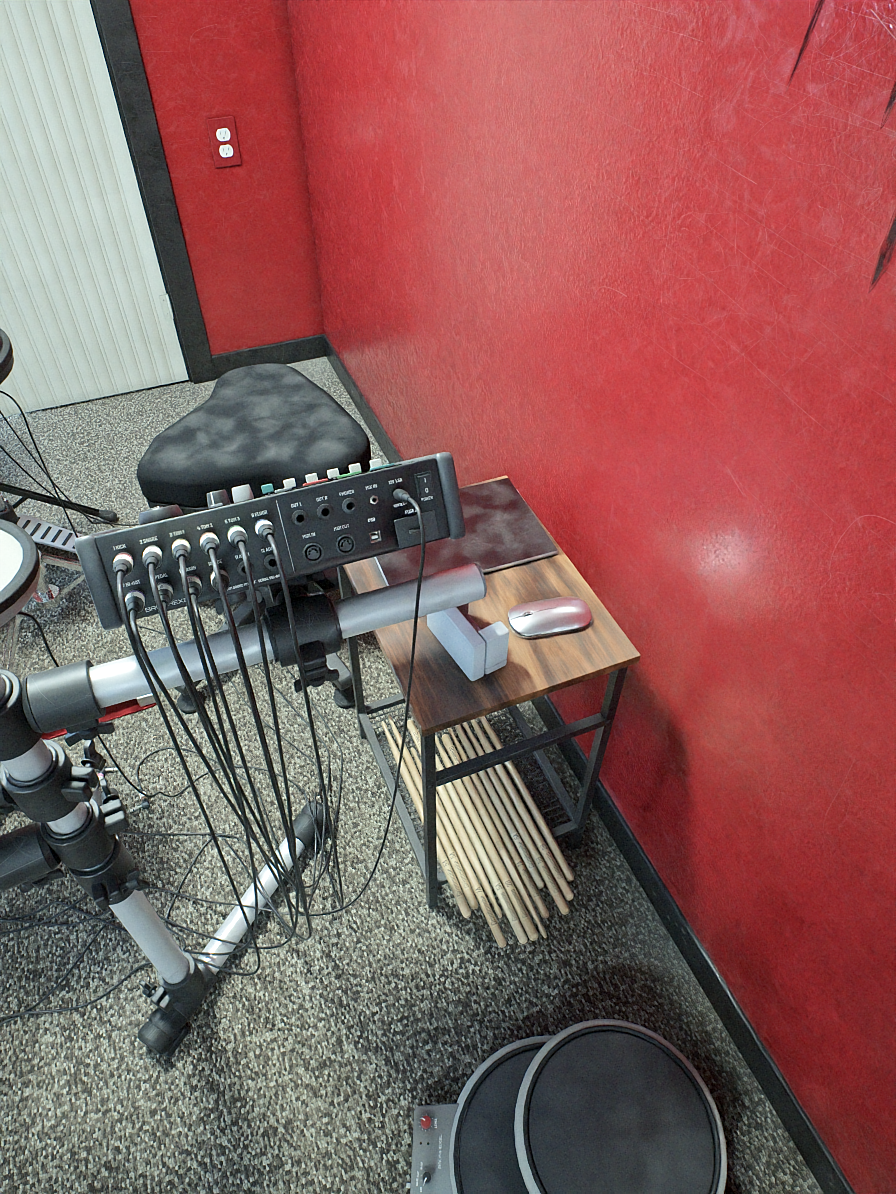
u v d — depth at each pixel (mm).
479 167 1201
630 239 901
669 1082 1078
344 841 1425
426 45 1254
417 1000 1243
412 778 1513
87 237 2085
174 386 2452
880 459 664
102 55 1842
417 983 1261
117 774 1518
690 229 803
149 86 1916
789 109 652
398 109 1436
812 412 719
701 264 802
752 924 1070
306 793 1491
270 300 2388
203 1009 1234
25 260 2066
